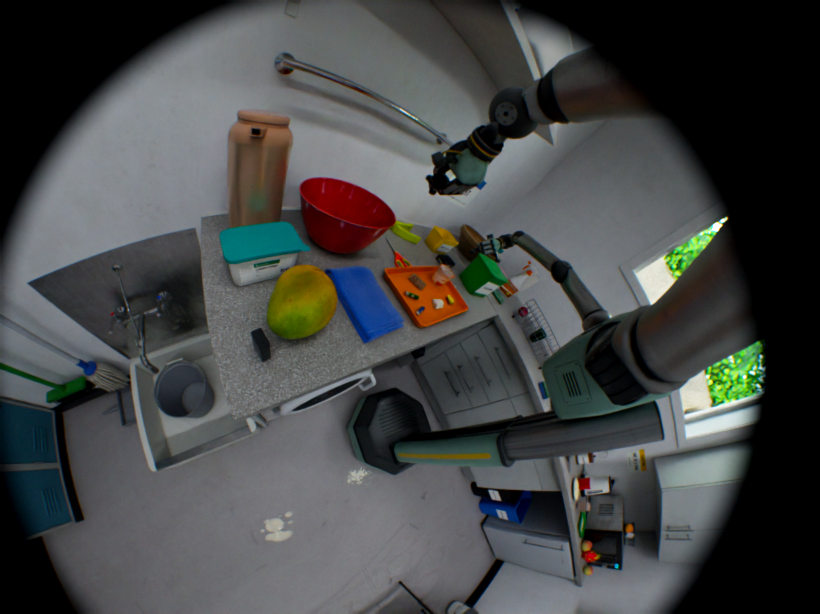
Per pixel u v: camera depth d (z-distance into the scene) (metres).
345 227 0.390
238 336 0.334
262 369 0.335
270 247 0.332
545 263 0.604
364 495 1.139
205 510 0.713
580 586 0.541
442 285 0.683
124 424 0.618
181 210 0.321
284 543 0.825
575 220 0.687
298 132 0.303
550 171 0.644
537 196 0.800
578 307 0.486
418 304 0.593
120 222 0.218
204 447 0.679
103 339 0.411
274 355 0.355
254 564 0.696
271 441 1.036
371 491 1.168
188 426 0.799
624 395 0.151
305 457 1.087
